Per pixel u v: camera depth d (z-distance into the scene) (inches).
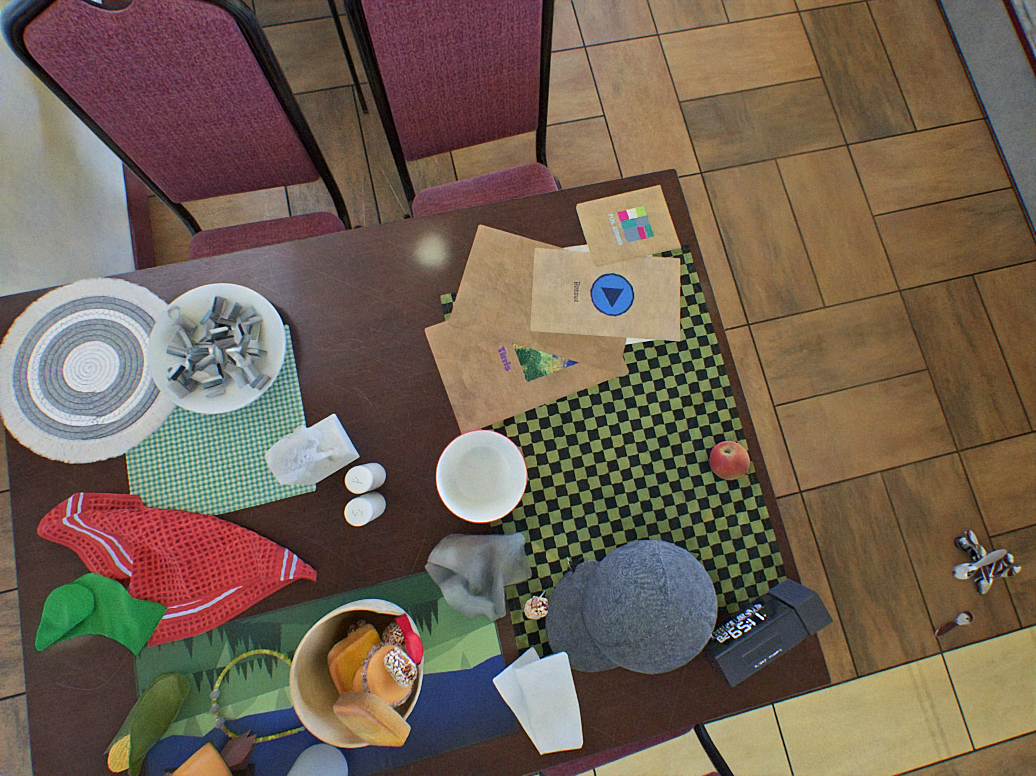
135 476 28.68
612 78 68.26
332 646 27.13
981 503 61.47
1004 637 58.99
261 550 27.66
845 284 65.22
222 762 24.72
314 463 27.86
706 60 69.56
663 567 25.60
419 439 29.94
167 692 25.19
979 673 58.16
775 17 71.36
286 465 24.20
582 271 32.04
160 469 28.81
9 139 43.65
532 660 27.64
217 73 31.60
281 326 29.15
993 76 68.63
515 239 32.26
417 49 33.62
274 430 29.52
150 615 27.36
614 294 31.93
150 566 27.65
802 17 71.61
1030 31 62.24
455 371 30.65
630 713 28.13
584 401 30.84
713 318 32.23
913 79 70.95
